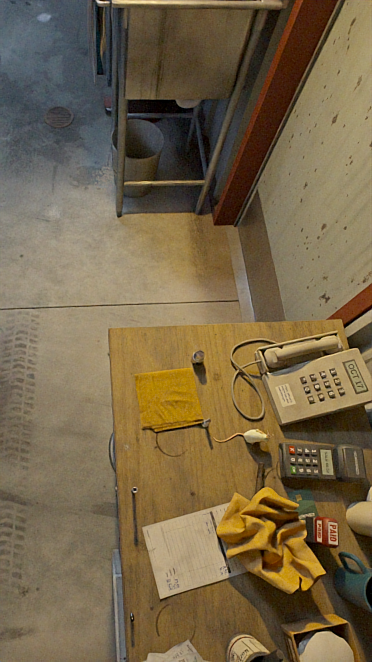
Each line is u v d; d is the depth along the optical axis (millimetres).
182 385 847
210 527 762
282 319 1478
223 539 748
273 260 1528
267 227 1569
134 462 797
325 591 737
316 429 836
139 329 891
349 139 1046
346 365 814
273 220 1514
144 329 892
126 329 890
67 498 1484
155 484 785
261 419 837
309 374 828
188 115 1854
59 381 1628
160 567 737
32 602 1370
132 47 1167
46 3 2383
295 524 743
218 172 1892
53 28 2314
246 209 1776
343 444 783
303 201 1291
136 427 820
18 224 1865
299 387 826
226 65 1234
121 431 816
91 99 2144
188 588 727
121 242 1858
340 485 801
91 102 2137
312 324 915
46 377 1631
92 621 1360
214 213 1887
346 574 715
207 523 764
